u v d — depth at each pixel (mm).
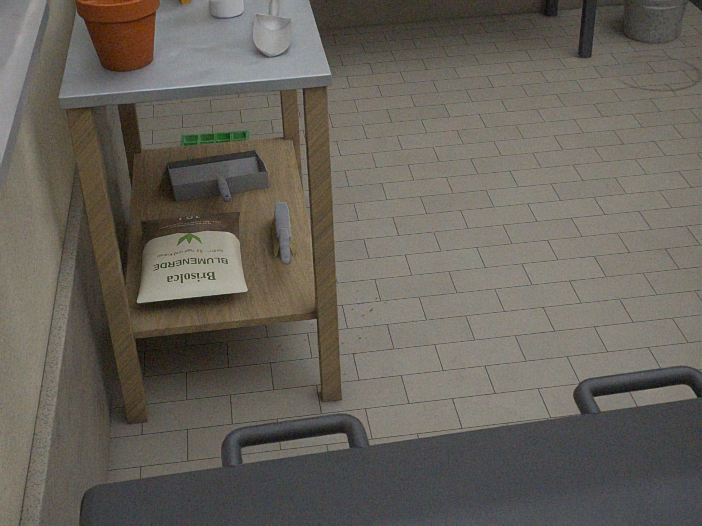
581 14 4341
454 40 4159
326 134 2056
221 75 1990
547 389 2442
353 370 2521
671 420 834
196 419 2397
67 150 2369
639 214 3055
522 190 3189
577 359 2528
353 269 2871
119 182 3067
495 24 4282
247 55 2064
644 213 3059
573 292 2752
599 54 4002
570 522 730
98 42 1986
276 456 2291
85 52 2103
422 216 3085
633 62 3932
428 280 2817
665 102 3648
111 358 2514
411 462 803
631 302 2708
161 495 785
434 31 4241
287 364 2547
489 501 751
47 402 1778
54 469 1708
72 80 1993
